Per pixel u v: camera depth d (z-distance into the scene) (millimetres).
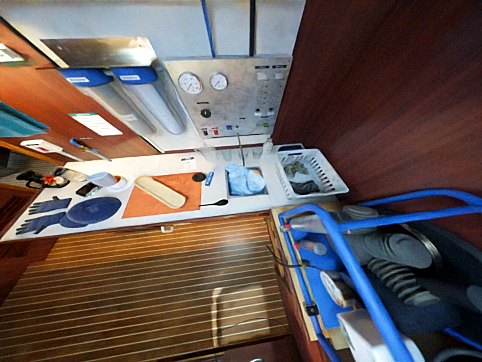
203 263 1213
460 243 287
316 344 468
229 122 637
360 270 199
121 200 708
